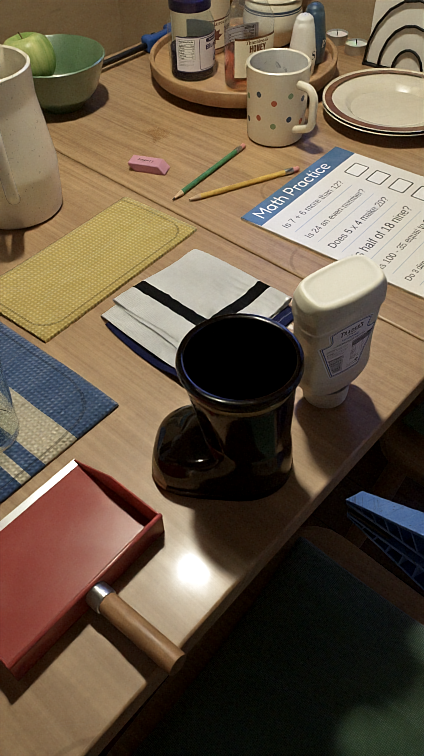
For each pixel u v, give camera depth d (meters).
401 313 0.655
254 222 0.763
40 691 0.416
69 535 0.488
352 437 0.549
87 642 0.436
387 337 0.631
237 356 0.488
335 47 1.021
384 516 0.334
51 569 0.470
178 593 0.458
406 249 0.721
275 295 0.658
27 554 0.478
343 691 0.655
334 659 0.678
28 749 0.394
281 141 0.882
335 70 0.998
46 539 0.486
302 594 0.730
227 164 0.863
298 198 0.796
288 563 0.766
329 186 0.813
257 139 0.890
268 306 0.652
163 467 0.498
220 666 0.684
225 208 0.791
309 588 0.735
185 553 0.478
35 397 0.581
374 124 0.889
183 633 0.439
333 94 0.950
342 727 0.634
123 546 0.481
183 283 0.679
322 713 0.642
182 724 0.647
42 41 0.893
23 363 0.610
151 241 0.740
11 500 0.513
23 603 0.453
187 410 0.509
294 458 0.535
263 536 0.487
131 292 0.666
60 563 0.473
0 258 0.730
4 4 1.399
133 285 0.693
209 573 0.467
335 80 0.975
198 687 0.673
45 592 0.458
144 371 0.606
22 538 0.487
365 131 0.875
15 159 0.703
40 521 0.497
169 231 0.753
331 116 0.907
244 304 0.654
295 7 1.003
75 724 0.403
